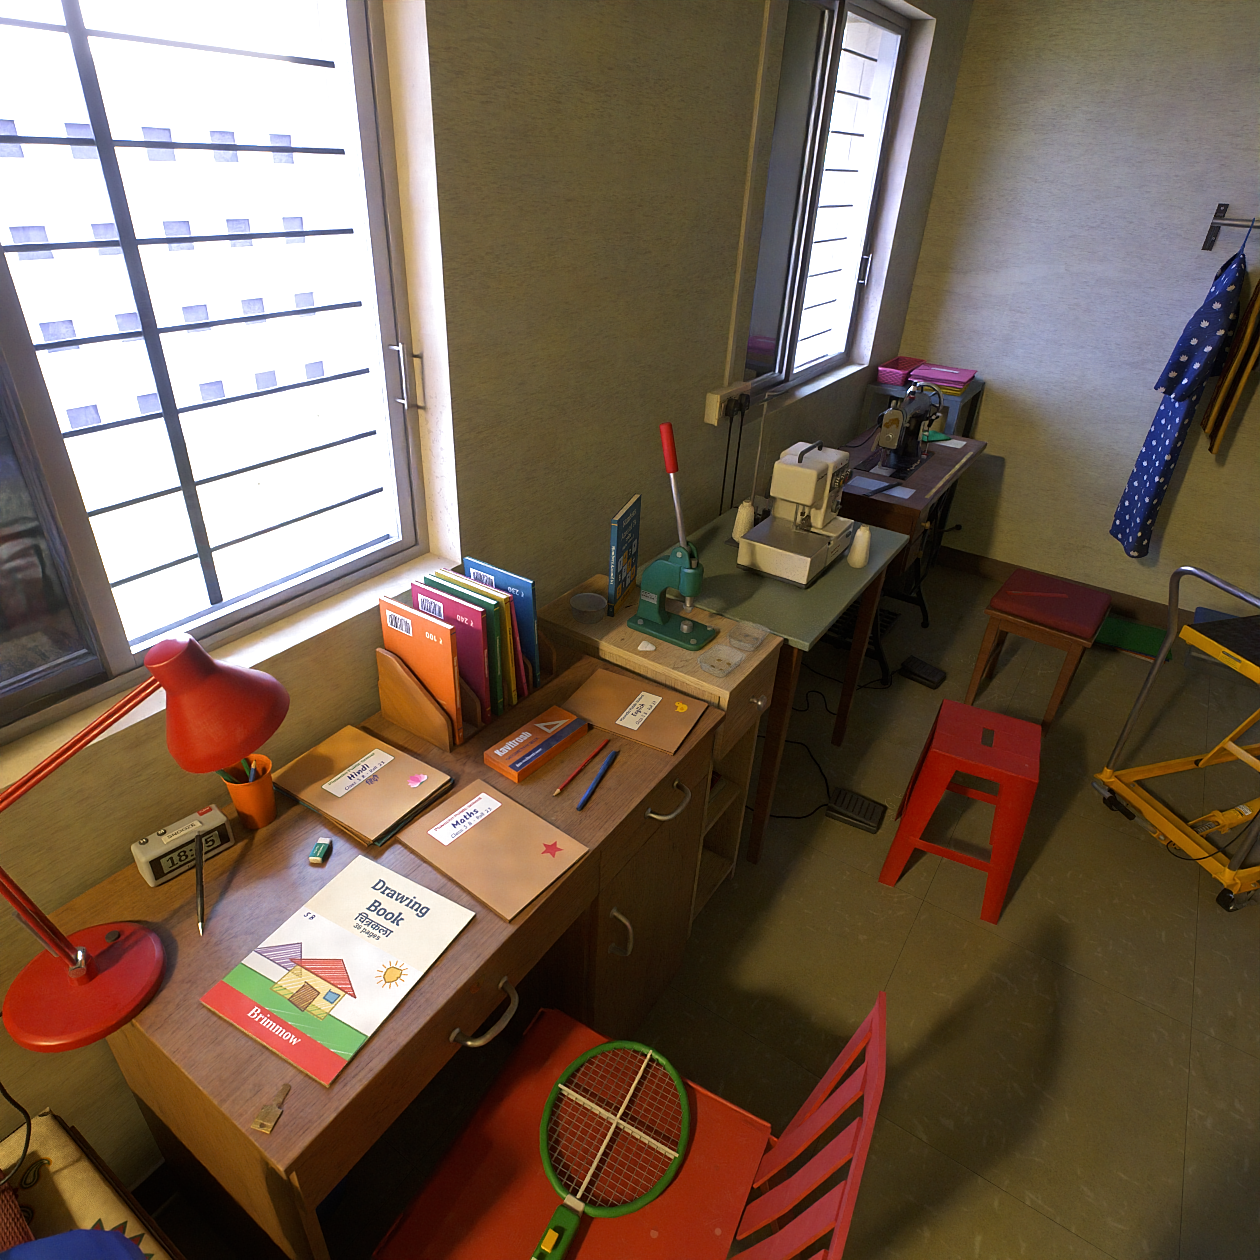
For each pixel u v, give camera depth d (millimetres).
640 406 1933
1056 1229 1458
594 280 1632
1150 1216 1483
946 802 2432
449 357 1370
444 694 1349
